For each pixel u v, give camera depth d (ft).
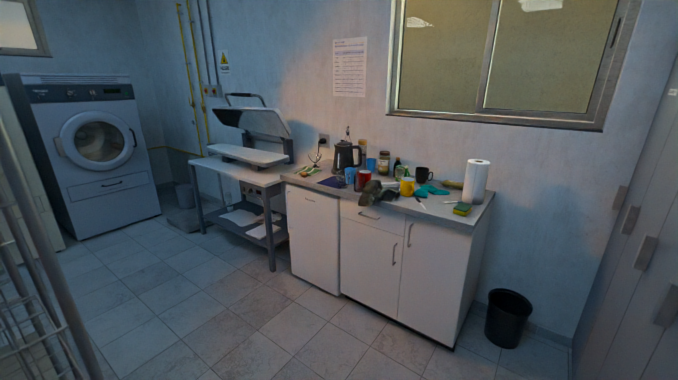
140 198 10.674
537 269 5.835
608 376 3.487
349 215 6.053
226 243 9.538
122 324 6.369
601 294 4.574
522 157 5.446
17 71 9.829
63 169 8.793
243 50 9.062
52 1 10.144
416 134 6.532
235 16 8.853
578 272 5.432
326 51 7.308
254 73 9.059
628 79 4.358
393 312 6.086
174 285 7.582
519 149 5.439
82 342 2.209
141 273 8.043
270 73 8.657
